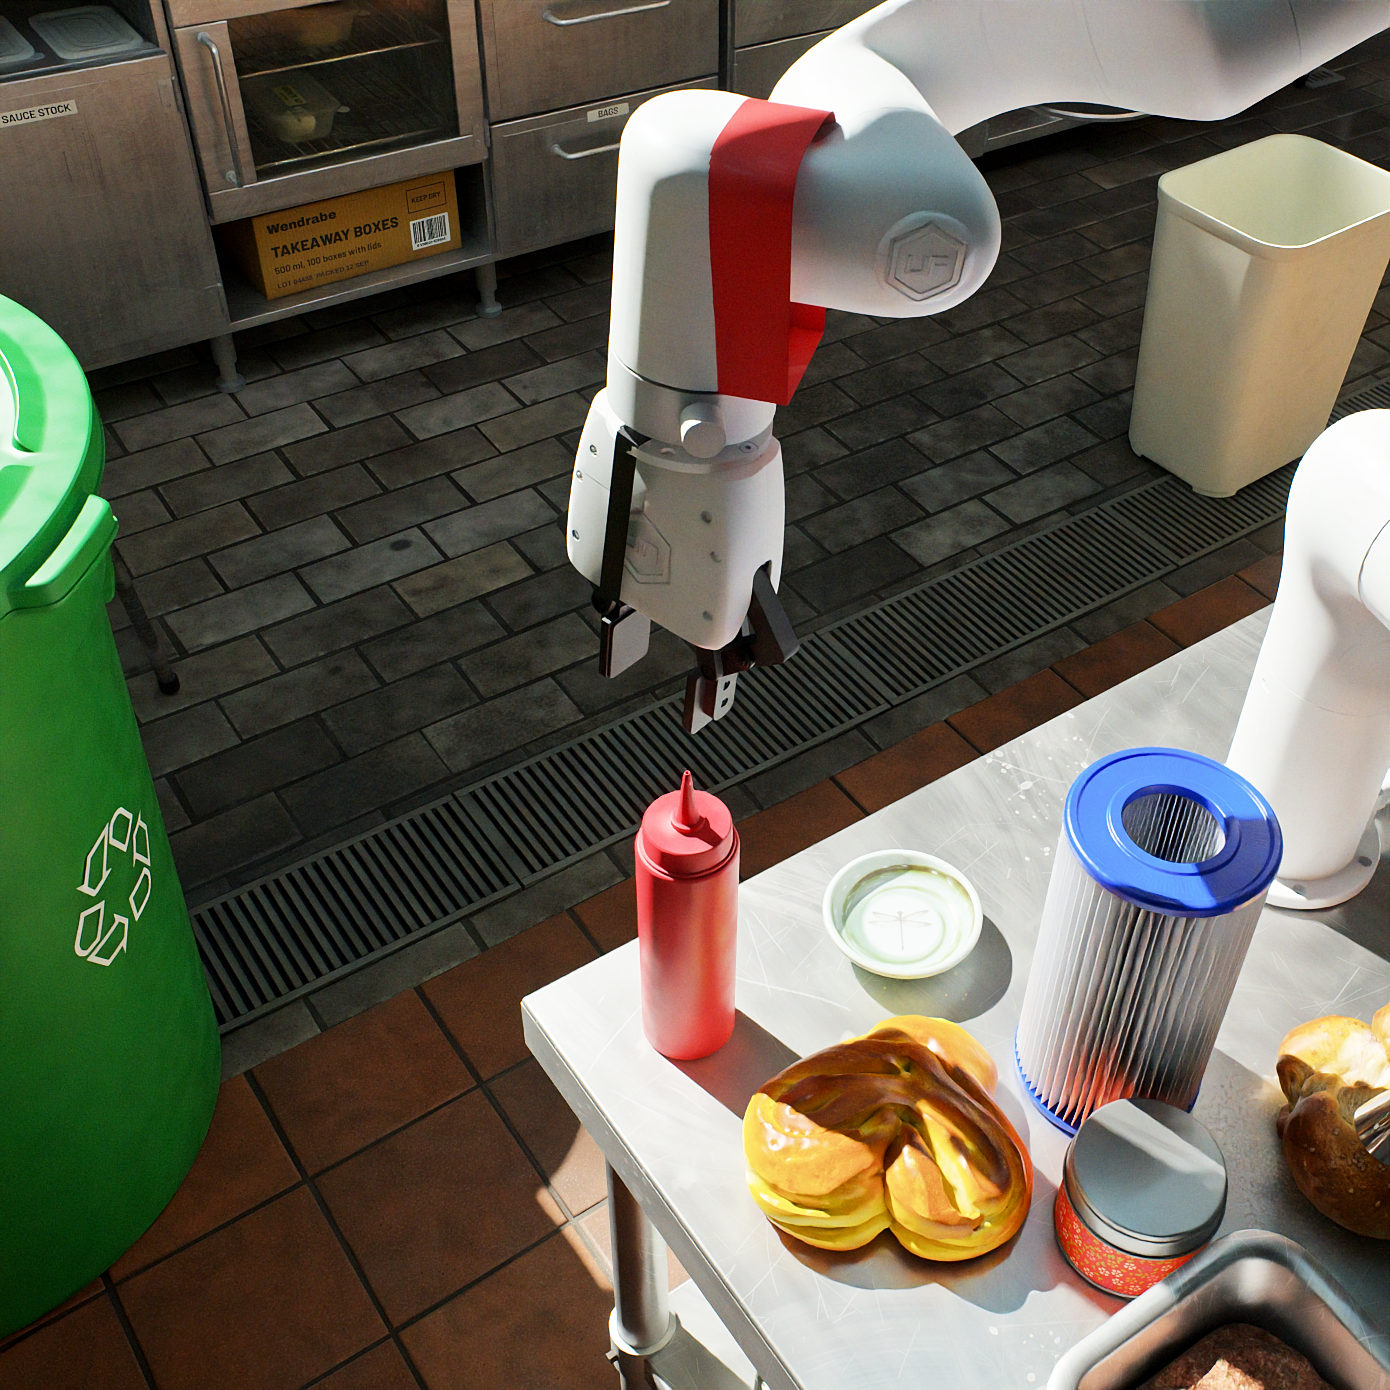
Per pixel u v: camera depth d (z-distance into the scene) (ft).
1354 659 3.000
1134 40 2.200
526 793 7.121
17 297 8.061
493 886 6.735
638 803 7.125
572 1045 2.990
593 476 2.453
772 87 10.178
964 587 8.428
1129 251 11.404
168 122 8.041
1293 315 8.410
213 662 7.608
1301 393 9.009
